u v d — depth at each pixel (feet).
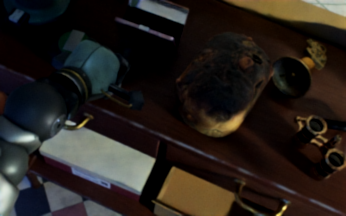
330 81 2.782
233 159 2.479
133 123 2.543
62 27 2.823
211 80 2.344
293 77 2.629
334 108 2.690
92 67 2.136
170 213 4.160
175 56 2.783
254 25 2.951
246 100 2.348
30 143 1.860
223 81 2.355
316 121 2.419
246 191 2.791
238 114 2.353
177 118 2.575
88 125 2.977
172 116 2.579
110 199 4.410
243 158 2.487
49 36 2.782
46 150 4.252
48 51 2.588
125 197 4.432
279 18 2.990
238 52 2.449
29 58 2.693
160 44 2.811
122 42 2.803
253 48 2.512
